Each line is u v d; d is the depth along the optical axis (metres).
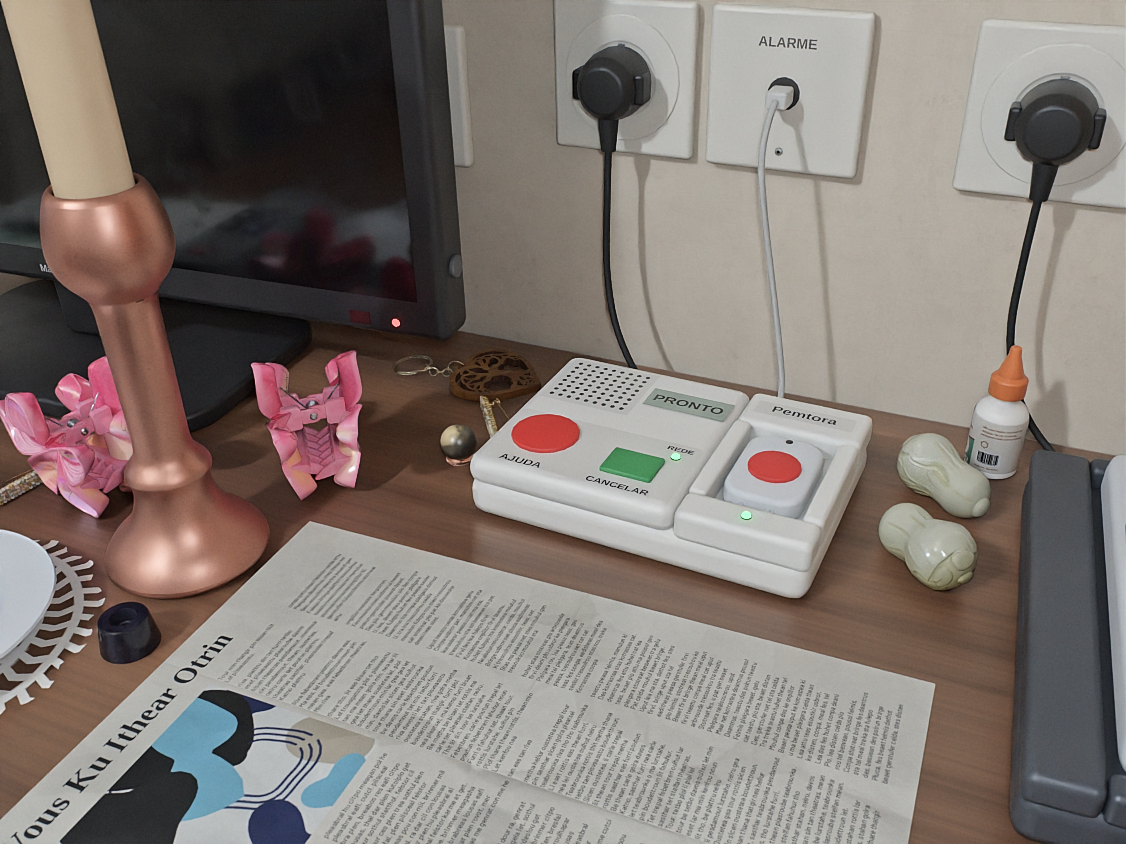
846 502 0.508
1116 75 0.479
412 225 0.532
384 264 0.550
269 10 0.499
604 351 0.679
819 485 0.503
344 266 0.559
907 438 0.577
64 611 0.467
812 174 0.568
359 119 0.512
